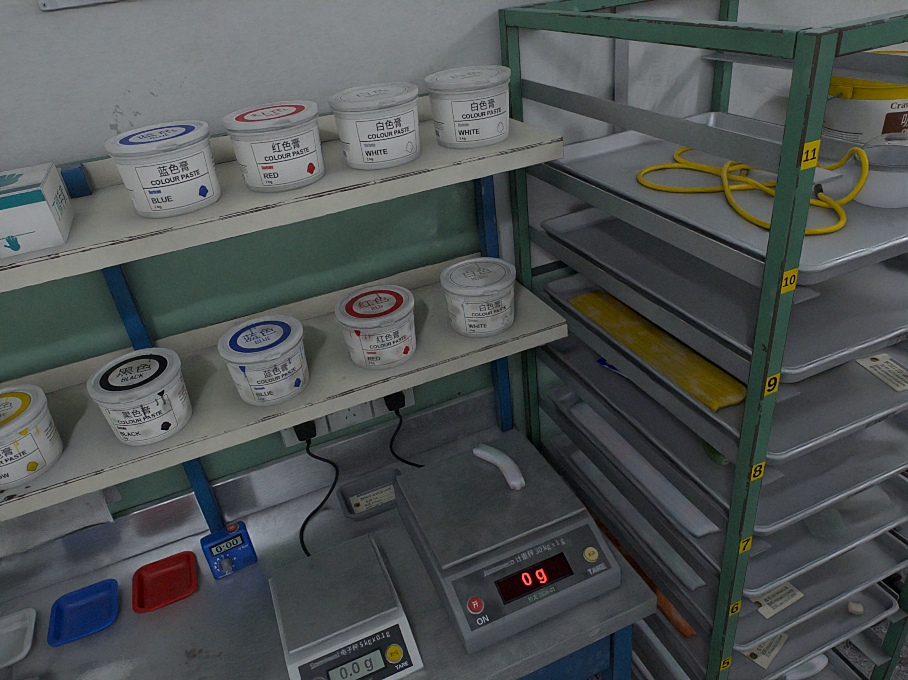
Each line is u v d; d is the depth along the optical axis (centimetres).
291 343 93.8
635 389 127.7
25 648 108.9
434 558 107.4
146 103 96.6
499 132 93.5
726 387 101.5
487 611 101.4
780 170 65.6
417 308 117.8
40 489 86.2
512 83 113.6
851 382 101.1
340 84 105.8
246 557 120.1
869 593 128.9
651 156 120.5
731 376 105.7
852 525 111.1
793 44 60.3
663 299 96.7
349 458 136.4
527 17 101.6
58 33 89.0
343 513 130.4
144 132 83.5
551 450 155.8
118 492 115.8
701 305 99.4
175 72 96.3
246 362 92.2
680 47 126.8
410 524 116.5
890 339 84.3
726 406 98.8
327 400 97.2
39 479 88.0
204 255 109.0
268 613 112.2
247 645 107.3
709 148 77.2
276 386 95.1
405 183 87.1
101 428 96.6
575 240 125.2
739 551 90.7
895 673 175.3
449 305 106.7
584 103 98.4
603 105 94.1
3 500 85.1
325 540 124.9
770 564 106.3
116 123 96.2
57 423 99.0
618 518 131.7
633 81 126.1
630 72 125.0
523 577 104.6
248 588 117.2
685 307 99.4
